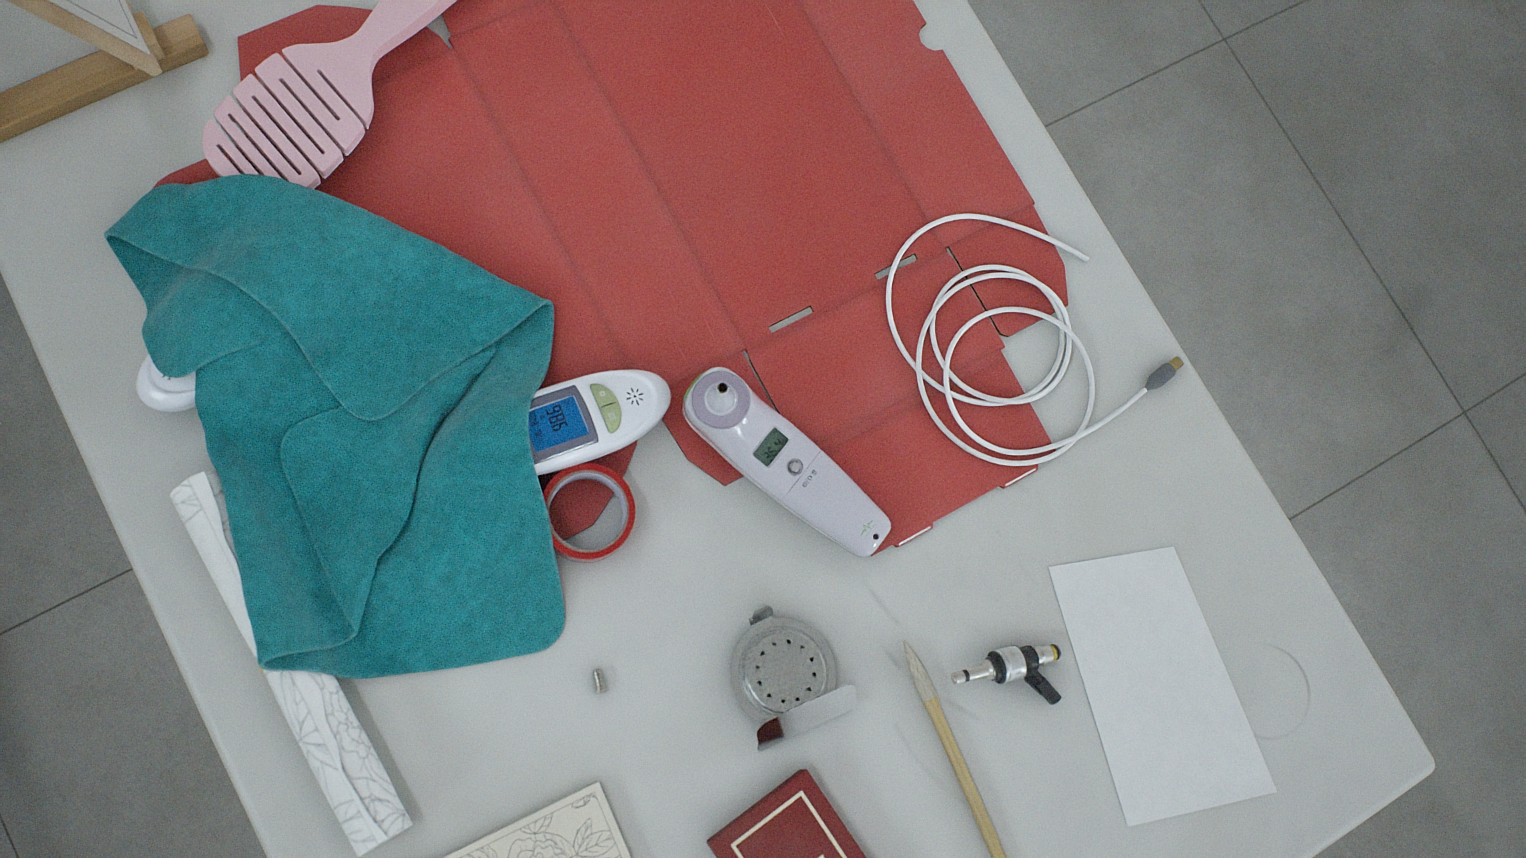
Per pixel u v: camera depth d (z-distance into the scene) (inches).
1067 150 68.17
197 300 28.73
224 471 28.66
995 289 33.51
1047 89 68.89
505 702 29.48
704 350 32.04
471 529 29.34
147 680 55.78
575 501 30.68
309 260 29.13
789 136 33.77
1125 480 32.84
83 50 31.86
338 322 29.62
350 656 28.93
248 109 30.78
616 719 29.71
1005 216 34.07
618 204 32.67
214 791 55.08
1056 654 31.08
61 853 53.64
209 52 32.29
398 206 31.86
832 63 34.46
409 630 29.33
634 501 30.02
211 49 32.31
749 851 28.73
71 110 31.33
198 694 28.67
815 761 30.09
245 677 28.86
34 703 54.91
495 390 29.97
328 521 29.45
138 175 31.29
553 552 29.52
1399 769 31.96
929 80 34.72
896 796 30.16
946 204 33.91
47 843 53.65
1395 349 67.93
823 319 32.68
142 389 28.94
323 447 29.92
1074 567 32.06
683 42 34.00
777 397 32.00
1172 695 31.61
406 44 32.93
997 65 35.25
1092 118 68.83
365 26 31.69
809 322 32.61
